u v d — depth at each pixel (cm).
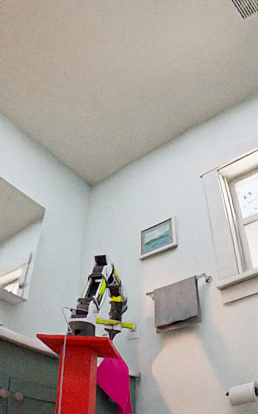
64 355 81.5
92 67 187.5
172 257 171.3
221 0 149.4
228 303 134.6
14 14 155.6
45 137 230.2
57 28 165.7
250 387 96.1
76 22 163.3
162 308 148.3
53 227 212.7
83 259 221.6
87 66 186.9
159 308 149.1
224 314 132.8
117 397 117.1
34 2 150.9
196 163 199.4
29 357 102.8
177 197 194.2
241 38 167.4
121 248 202.1
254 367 109.3
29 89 198.2
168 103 207.7
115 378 123.8
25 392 91.8
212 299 141.2
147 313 160.9
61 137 230.4
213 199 171.9
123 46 176.4
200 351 129.6
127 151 240.6
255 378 106.1
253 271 129.8
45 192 220.0
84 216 245.2
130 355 151.9
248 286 131.0
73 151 240.8
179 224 181.1
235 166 180.2
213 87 196.4
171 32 168.3
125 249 199.2
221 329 129.4
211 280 146.9
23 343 99.4
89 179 263.5
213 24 162.2
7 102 205.2
